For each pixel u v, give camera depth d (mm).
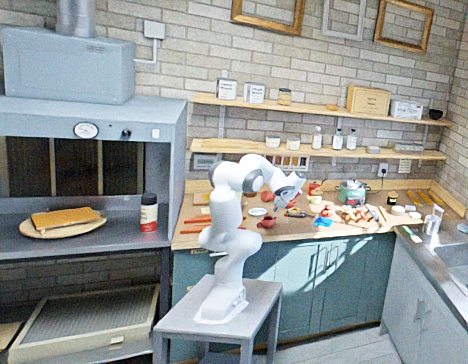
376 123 2871
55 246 1625
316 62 2513
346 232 2302
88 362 1831
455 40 3016
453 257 2395
